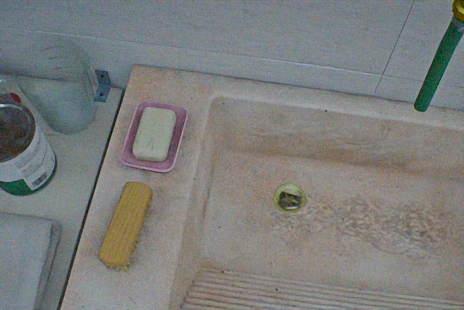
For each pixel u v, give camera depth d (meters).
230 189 1.010
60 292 0.794
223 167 1.031
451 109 0.894
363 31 0.768
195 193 0.836
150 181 0.811
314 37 0.797
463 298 0.895
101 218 0.778
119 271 0.739
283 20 0.774
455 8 0.580
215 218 0.979
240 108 0.919
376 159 0.988
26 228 0.796
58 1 0.806
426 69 0.819
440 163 0.968
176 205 0.792
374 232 0.973
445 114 0.888
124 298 0.720
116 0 0.787
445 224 0.983
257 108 0.912
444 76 0.826
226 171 1.029
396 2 0.706
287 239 0.963
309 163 1.030
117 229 0.725
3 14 0.851
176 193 0.802
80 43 0.894
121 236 0.720
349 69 0.851
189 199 0.799
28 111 0.799
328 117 0.903
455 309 0.851
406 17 0.728
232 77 0.914
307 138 0.965
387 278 0.928
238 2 0.755
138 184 0.760
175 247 0.759
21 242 0.789
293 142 0.982
